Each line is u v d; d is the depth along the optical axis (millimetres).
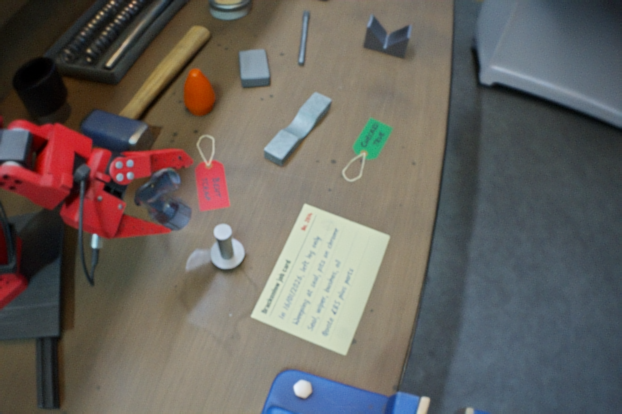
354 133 567
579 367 1235
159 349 441
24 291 443
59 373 426
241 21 688
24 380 421
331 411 395
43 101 529
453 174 1618
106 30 690
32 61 525
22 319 428
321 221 506
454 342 1315
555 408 1177
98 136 535
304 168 542
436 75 625
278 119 580
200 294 469
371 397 400
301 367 431
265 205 518
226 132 571
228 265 467
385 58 641
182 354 438
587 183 1602
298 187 529
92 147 567
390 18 695
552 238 1479
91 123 535
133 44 653
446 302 1380
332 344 440
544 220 1517
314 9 704
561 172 1627
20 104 617
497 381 1243
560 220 1516
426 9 715
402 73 625
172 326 452
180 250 493
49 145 303
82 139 330
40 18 660
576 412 1159
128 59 622
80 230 305
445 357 1294
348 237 496
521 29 1486
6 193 537
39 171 299
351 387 406
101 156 328
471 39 2038
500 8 1535
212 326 452
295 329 448
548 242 1471
